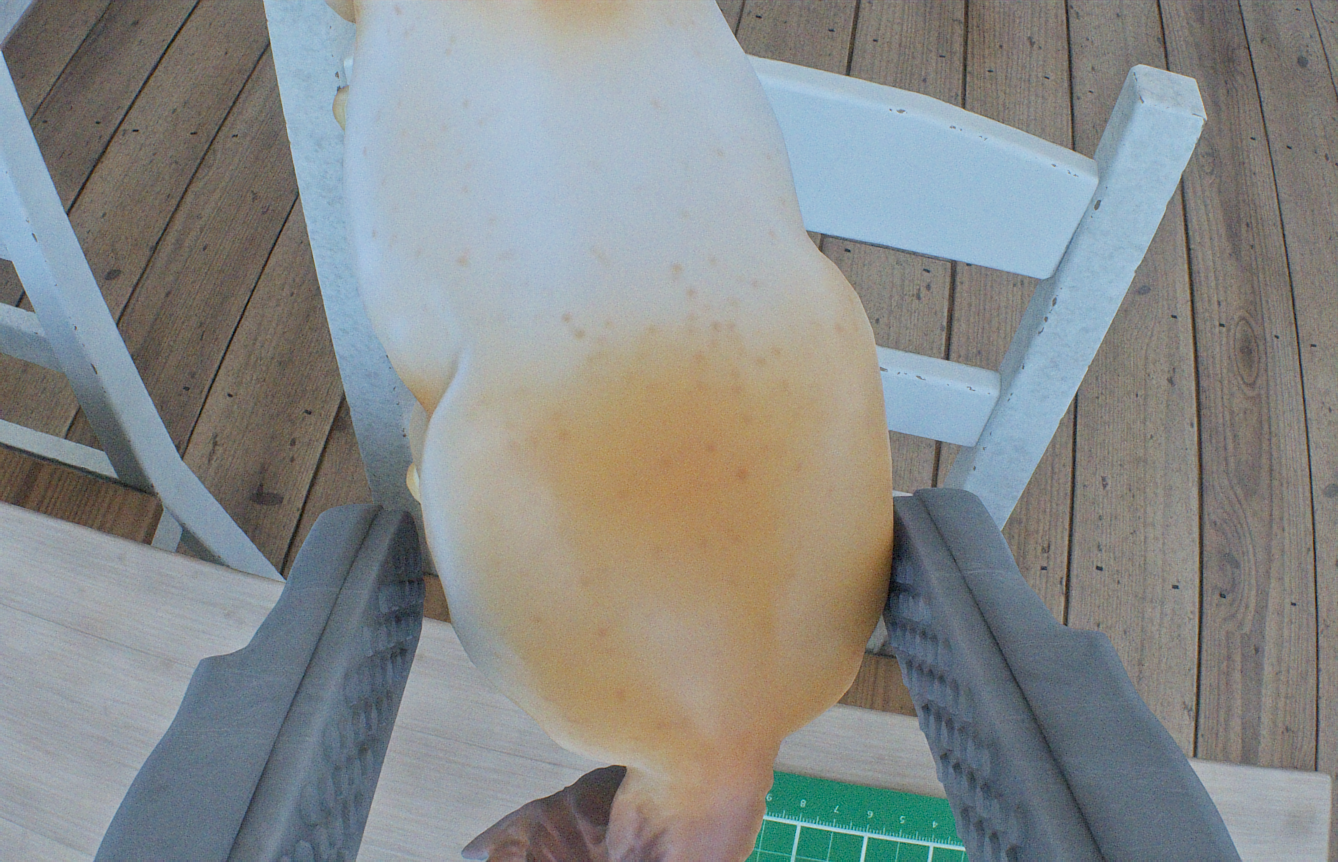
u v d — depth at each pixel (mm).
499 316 102
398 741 411
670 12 109
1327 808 405
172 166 1498
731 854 122
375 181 112
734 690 112
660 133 105
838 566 112
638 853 129
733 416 102
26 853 376
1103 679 92
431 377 110
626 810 126
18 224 560
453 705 419
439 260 106
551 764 410
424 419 128
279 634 101
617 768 157
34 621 423
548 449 99
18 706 405
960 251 467
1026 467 563
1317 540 1291
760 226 108
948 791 103
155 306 1384
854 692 726
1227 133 1621
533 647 107
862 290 1434
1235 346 1424
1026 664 94
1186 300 1456
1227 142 1611
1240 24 1762
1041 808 78
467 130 106
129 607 429
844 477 109
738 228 107
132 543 443
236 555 947
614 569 102
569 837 154
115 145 1517
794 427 104
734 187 108
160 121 1539
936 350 1397
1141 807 75
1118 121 404
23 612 424
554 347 100
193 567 439
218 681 94
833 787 407
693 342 102
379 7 110
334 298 548
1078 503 1304
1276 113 1657
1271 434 1361
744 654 110
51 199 574
